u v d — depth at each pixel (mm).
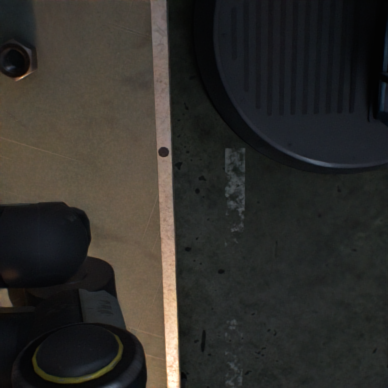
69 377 117
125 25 477
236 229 1517
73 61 488
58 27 479
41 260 133
